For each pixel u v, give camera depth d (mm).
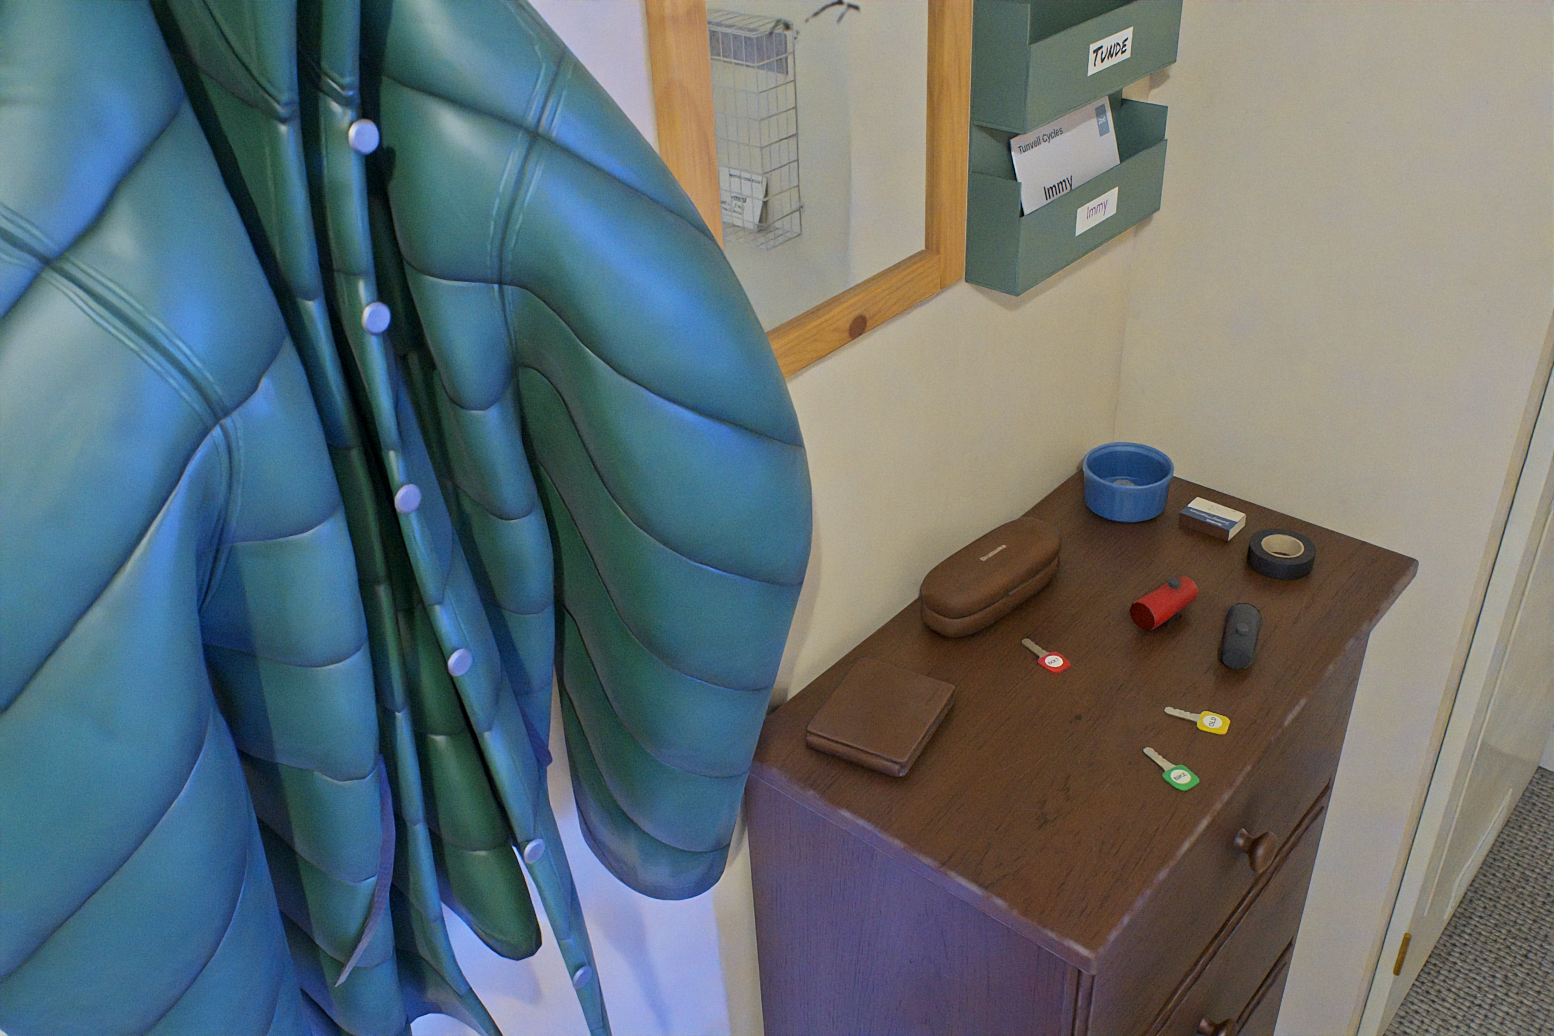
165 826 523
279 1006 646
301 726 611
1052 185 1215
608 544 710
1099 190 1216
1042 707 1148
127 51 458
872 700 1140
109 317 457
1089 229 1226
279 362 502
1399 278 1258
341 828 644
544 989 1077
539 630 755
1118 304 1448
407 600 681
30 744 478
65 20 447
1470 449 1285
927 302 1166
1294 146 1269
